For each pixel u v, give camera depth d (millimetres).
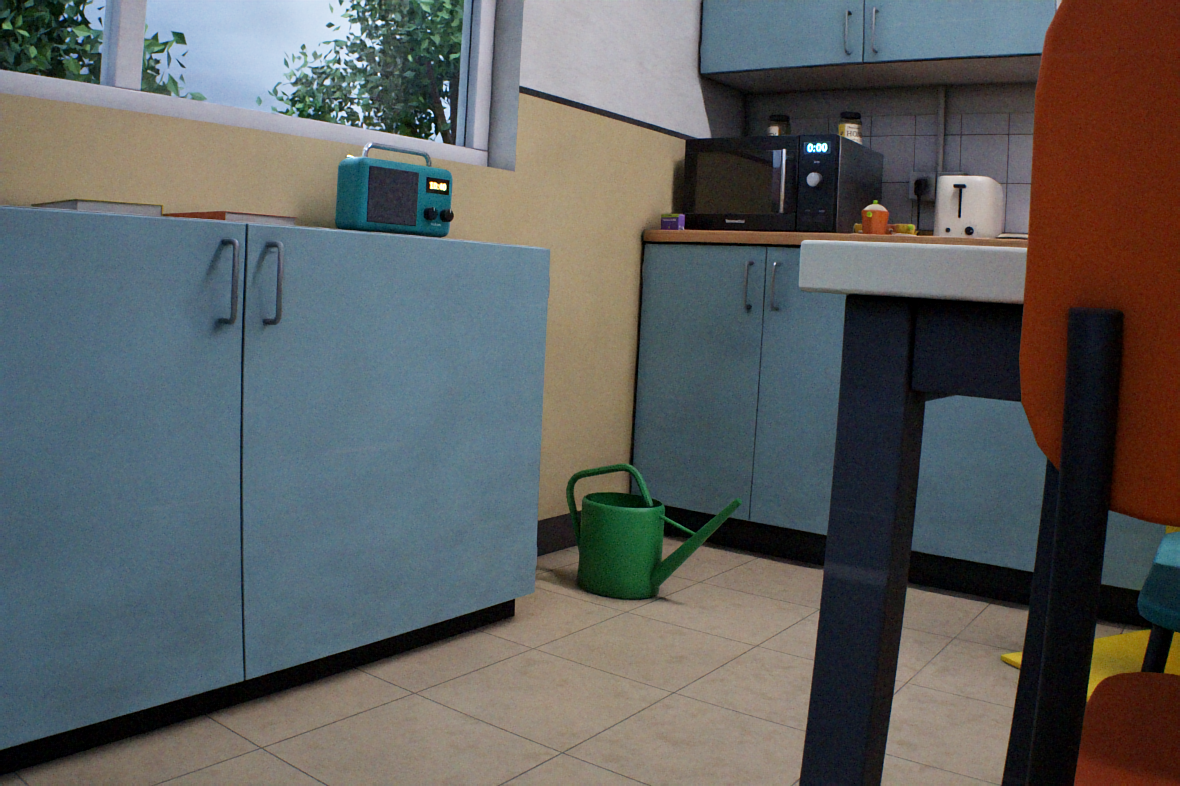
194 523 1451
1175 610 821
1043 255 313
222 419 1477
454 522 1915
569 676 1829
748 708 1705
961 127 2909
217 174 1783
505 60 2452
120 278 1317
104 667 1342
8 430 1206
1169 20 272
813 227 2723
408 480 1807
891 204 3065
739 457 2752
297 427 1594
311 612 1649
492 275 1934
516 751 1504
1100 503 308
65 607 1288
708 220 2926
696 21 3057
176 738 1447
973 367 502
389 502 1774
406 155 2157
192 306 1416
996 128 2842
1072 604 317
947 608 2309
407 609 1833
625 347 2905
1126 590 2189
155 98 1752
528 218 2506
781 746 1552
